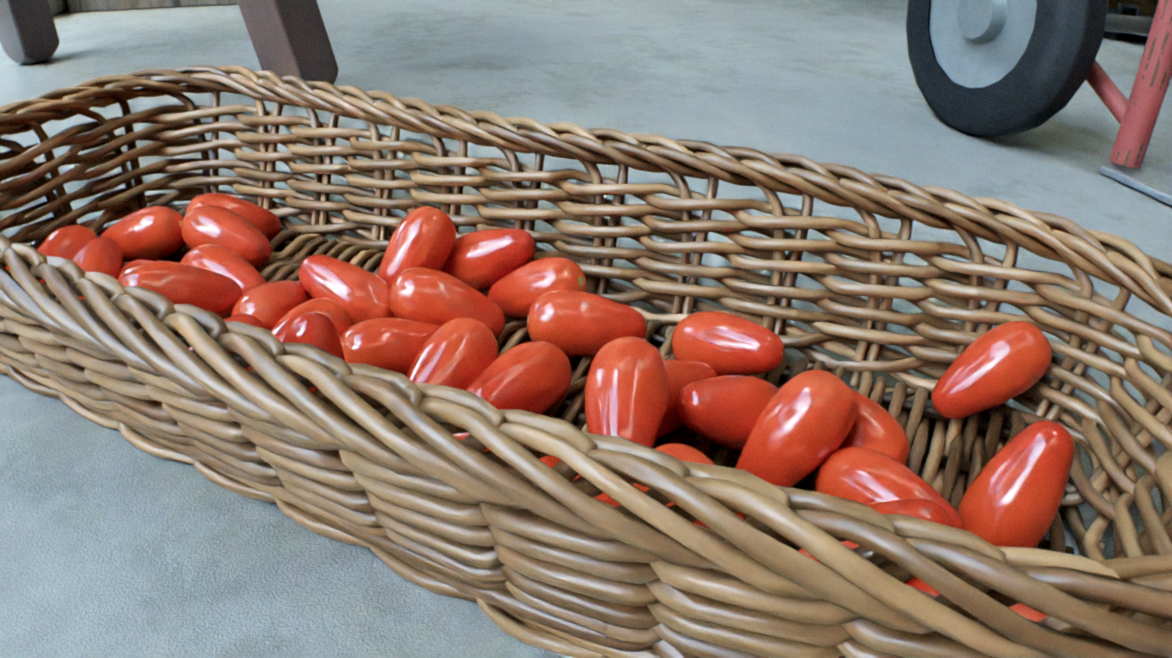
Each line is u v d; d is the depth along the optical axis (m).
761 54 0.887
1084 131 0.690
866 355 0.295
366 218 0.358
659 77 0.755
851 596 0.122
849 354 0.298
